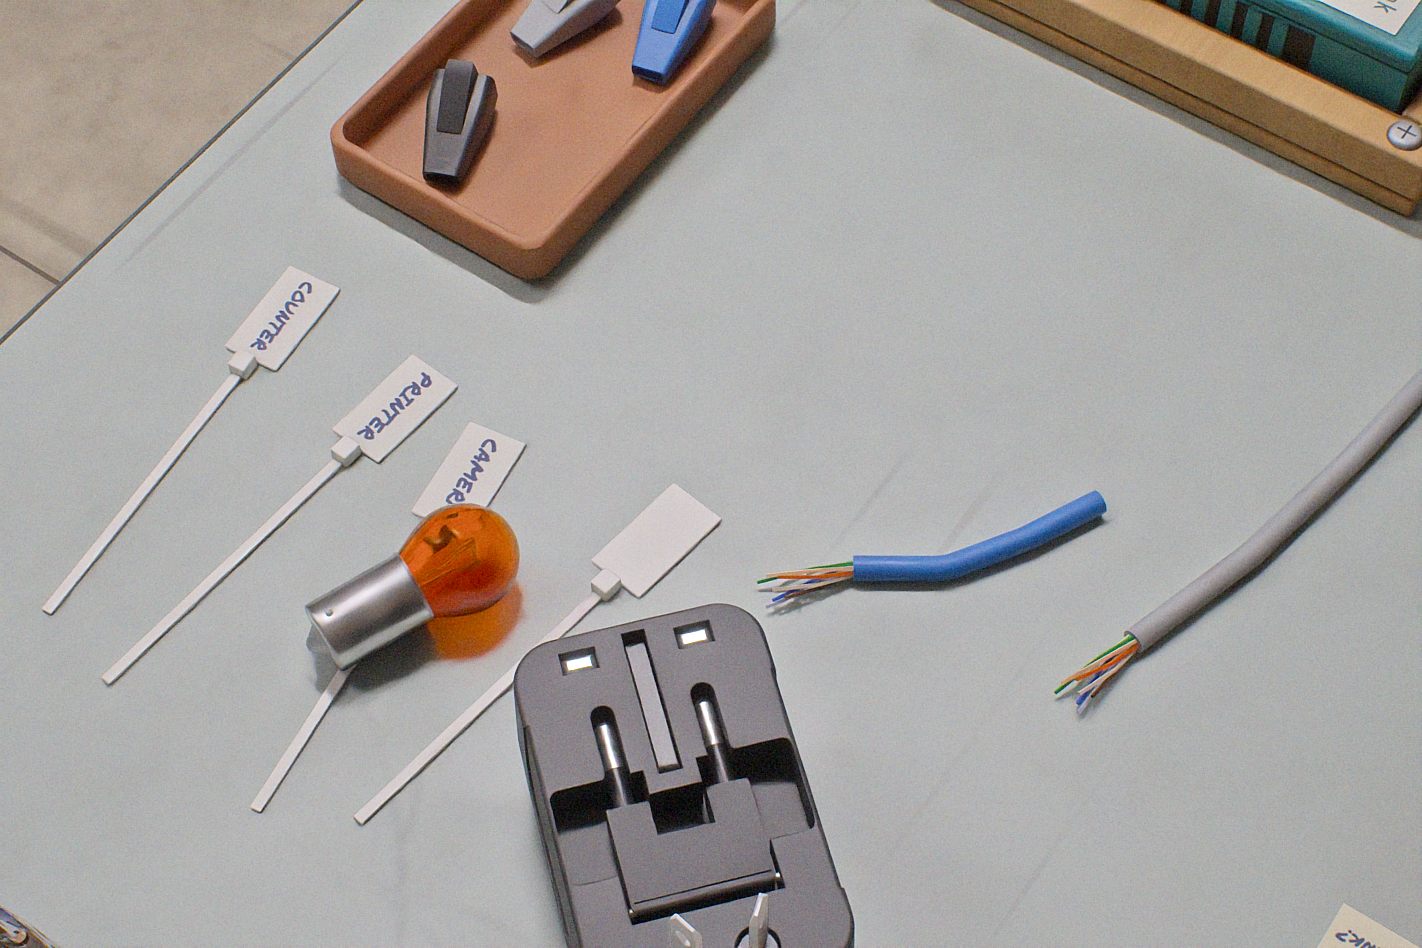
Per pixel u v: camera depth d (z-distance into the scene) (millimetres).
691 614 468
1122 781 492
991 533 525
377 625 498
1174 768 494
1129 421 540
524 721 456
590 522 528
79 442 541
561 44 600
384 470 536
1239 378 546
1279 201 574
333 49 604
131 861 486
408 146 583
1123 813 488
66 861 486
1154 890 479
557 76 594
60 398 548
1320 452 535
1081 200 575
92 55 1666
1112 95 592
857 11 609
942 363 549
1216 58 574
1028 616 513
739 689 459
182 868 485
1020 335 553
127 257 570
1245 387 545
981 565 517
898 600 516
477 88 577
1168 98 589
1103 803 490
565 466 536
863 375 548
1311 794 490
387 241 571
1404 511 526
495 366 551
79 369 552
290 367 552
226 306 561
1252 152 582
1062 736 498
